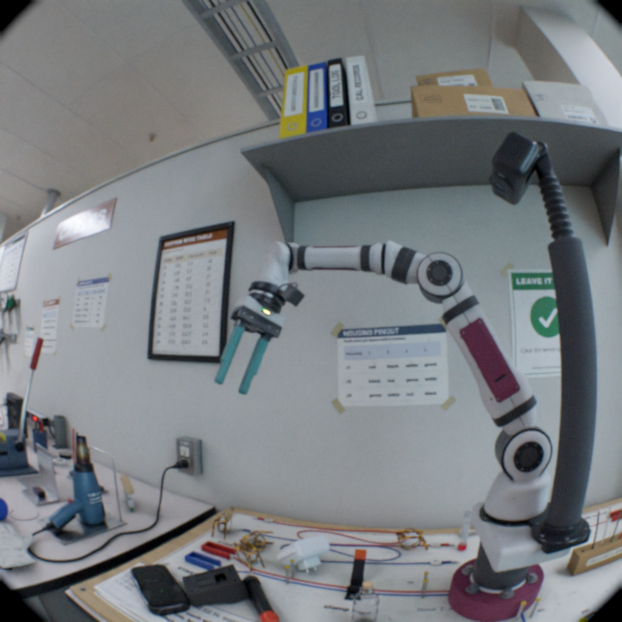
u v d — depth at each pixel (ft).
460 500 2.197
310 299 2.923
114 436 3.392
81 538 1.543
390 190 2.869
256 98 3.781
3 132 4.263
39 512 1.652
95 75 3.887
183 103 5.196
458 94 1.980
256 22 3.526
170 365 3.273
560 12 2.242
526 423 1.216
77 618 1.063
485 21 3.048
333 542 2.051
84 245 4.262
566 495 0.854
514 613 0.827
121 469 3.281
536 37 2.560
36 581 0.815
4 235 9.626
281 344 2.928
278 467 2.720
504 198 1.363
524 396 1.246
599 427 1.904
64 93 4.026
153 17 3.046
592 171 2.005
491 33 3.243
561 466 0.922
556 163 2.058
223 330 3.095
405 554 1.785
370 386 2.621
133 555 1.658
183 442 2.897
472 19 3.086
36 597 0.783
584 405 0.903
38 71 3.174
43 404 4.070
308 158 2.414
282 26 3.643
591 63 2.064
